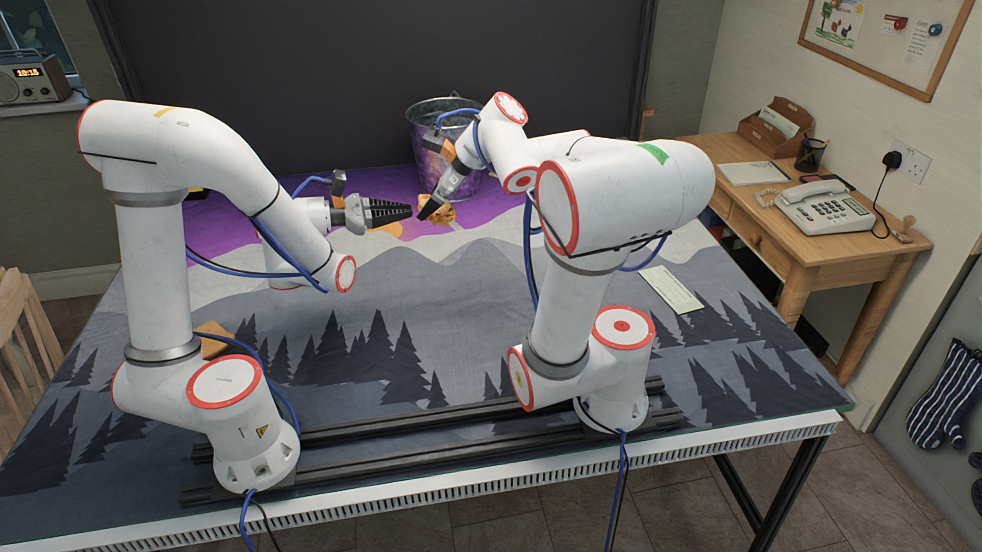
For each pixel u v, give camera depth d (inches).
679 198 26.27
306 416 46.45
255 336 54.06
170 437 44.91
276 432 39.46
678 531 69.95
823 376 49.32
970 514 67.17
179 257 36.37
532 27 74.35
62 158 93.13
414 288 59.63
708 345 52.50
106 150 32.53
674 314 55.97
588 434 43.07
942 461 70.07
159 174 32.54
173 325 36.91
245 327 55.08
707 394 47.87
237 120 74.55
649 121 111.50
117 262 105.91
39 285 104.66
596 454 43.45
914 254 67.06
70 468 42.72
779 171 79.10
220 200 74.77
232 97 72.74
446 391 48.43
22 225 98.20
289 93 73.73
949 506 69.87
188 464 42.93
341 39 71.03
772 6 88.40
